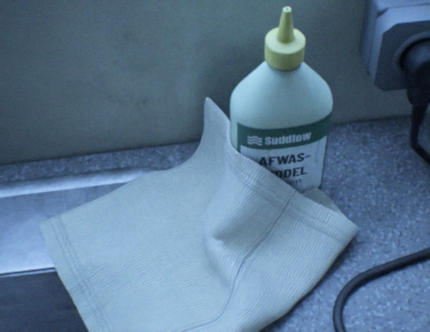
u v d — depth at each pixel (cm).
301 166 65.5
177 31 66.7
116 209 71.6
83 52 66.9
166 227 69.9
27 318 73.0
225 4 65.2
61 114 72.1
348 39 70.0
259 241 66.9
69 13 63.6
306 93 60.3
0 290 69.5
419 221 70.9
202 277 67.2
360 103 76.6
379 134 77.1
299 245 67.1
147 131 75.4
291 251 67.1
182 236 69.7
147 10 64.5
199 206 71.9
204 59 69.5
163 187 72.8
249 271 64.9
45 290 70.3
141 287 66.3
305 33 68.8
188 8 65.0
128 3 63.7
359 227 70.7
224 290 65.1
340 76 73.4
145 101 72.4
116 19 64.8
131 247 68.0
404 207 71.9
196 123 75.5
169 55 68.6
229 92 73.0
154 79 70.5
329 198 69.6
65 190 73.4
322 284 67.3
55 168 75.3
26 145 74.5
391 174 74.2
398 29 62.9
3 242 70.1
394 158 75.3
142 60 68.6
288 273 66.4
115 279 66.9
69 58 67.2
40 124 72.7
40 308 72.2
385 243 69.6
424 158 73.8
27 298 70.8
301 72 59.6
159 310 64.6
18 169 75.3
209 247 65.9
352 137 77.0
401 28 62.9
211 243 65.8
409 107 78.0
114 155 76.1
